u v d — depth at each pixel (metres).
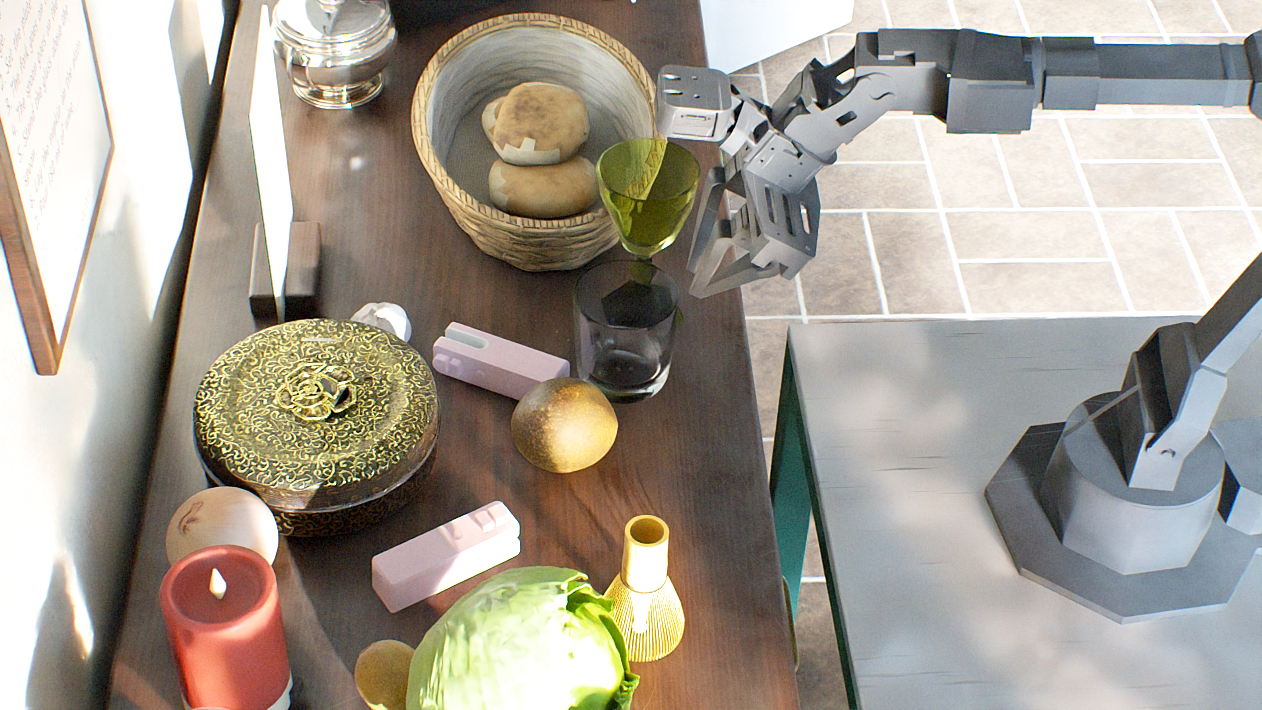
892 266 2.978
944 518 1.442
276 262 1.469
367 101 1.758
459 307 1.551
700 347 1.527
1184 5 3.593
